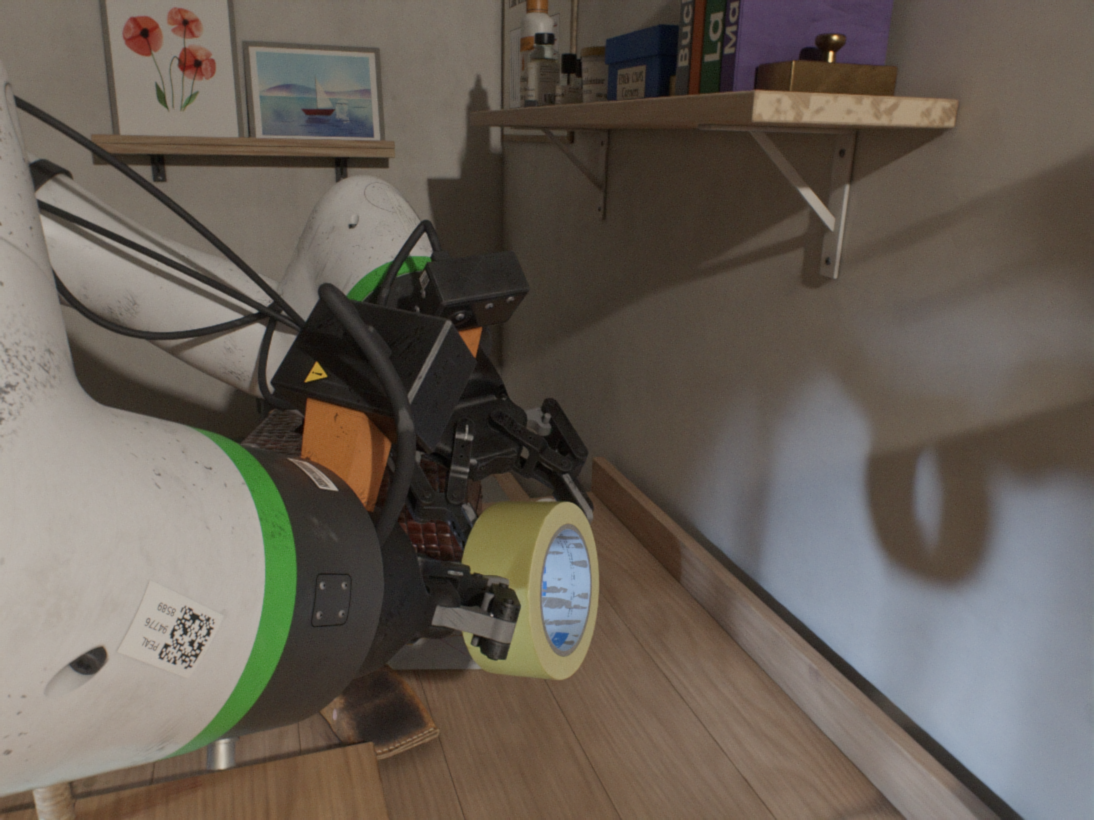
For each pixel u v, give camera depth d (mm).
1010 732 611
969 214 609
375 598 295
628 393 1206
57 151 1457
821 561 808
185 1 1439
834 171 737
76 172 1476
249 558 236
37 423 192
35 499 181
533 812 669
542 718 777
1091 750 550
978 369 612
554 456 600
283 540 252
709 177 948
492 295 550
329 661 278
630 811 672
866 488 738
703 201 964
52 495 185
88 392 1590
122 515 200
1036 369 566
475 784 696
